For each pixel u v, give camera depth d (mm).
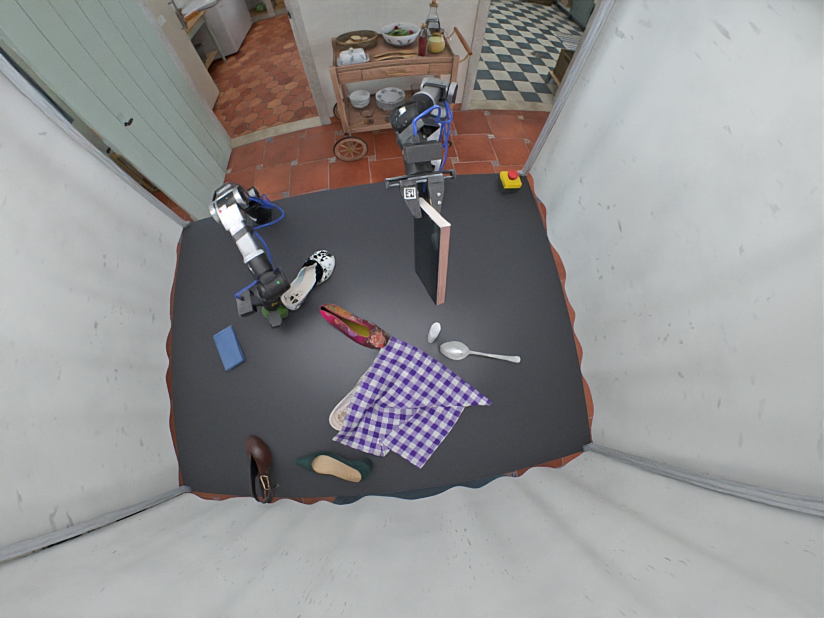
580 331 890
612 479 598
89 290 523
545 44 2678
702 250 409
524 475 797
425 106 524
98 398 508
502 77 2390
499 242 994
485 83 2345
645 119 454
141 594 219
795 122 154
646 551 287
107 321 591
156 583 263
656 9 288
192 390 832
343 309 893
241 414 824
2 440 188
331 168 2017
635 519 387
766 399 275
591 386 865
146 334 765
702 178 366
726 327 365
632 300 631
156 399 750
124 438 573
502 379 881
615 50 442
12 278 268
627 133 521
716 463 363
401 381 871
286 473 786
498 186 1055
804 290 207
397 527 597
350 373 873
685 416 469
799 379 216
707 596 147
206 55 2280
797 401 213
